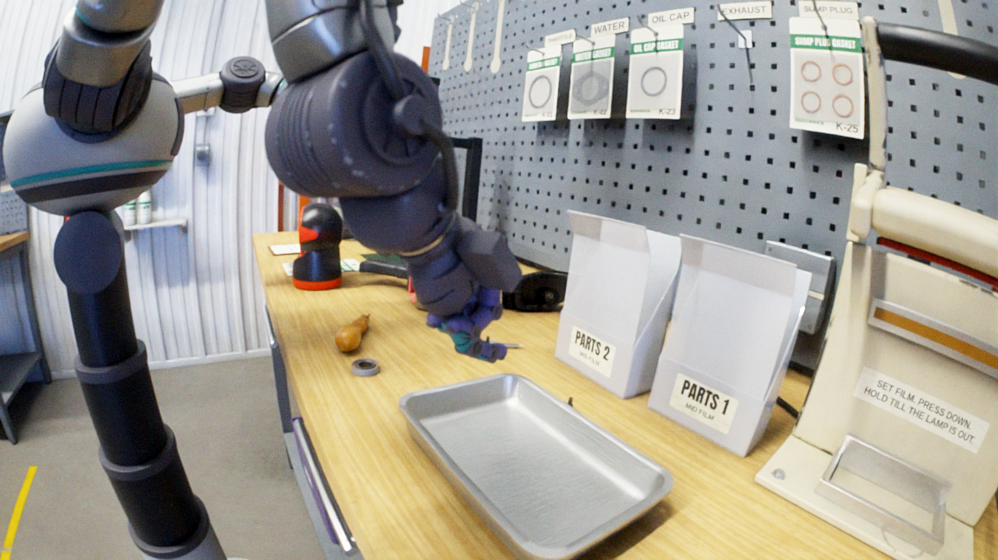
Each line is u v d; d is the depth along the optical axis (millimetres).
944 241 135
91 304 322
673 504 273
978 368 165
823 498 247
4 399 914
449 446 326
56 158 214
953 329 189
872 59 182
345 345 464
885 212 167
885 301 249
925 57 140
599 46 687
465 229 224
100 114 191
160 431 428
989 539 122
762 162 518
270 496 1279
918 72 271
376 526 237
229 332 2167
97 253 303
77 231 279
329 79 131
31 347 1362
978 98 215
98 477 1038
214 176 1886
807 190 464
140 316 1816
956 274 282
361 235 192
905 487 219
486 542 236
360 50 137
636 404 421
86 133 222
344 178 145
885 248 374
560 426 351
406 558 216
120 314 362
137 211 1669
